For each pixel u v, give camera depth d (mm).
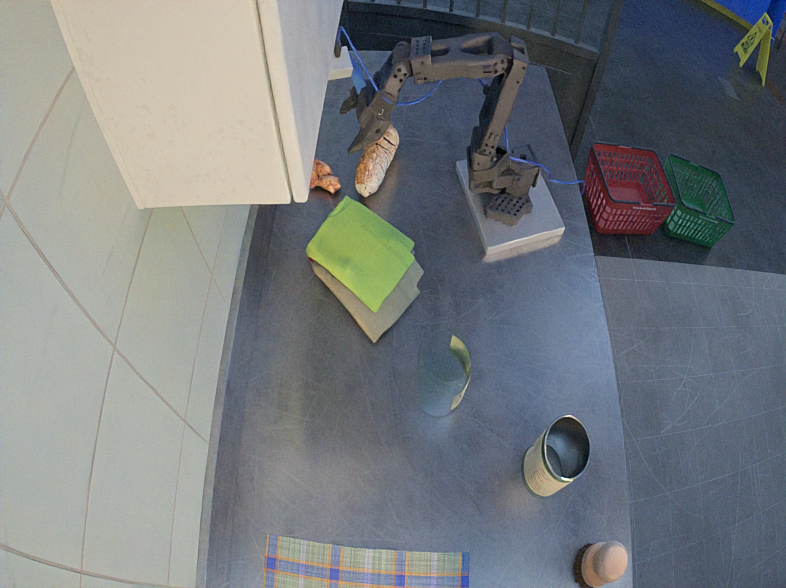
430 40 531
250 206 627
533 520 512
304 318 638
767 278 1755
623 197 1945
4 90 143
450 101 850
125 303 303
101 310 268
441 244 696
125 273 303
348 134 804
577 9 2789
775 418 1395
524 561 489
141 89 231
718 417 1434
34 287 189
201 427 456
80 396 237
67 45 194
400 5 1565
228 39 213
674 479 1341
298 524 511
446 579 481
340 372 603
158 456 351
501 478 539
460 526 513
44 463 188
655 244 1829
